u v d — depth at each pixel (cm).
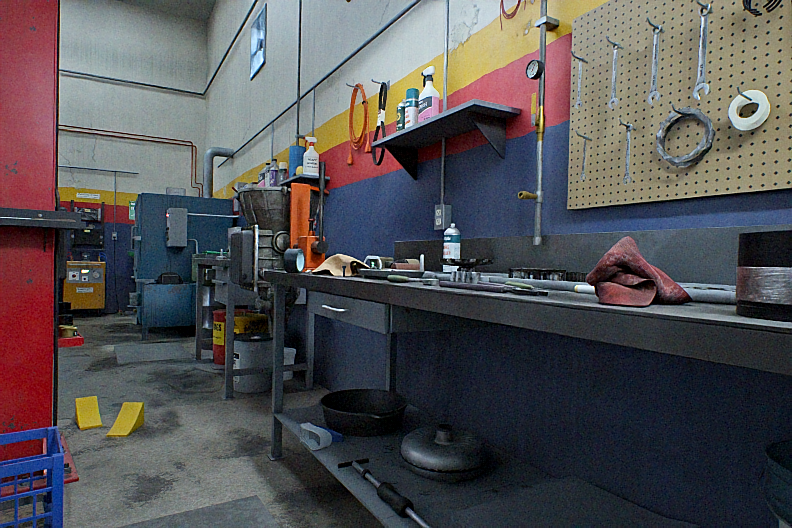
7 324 192.8
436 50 234.9
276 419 225.6
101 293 709.5
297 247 235.3
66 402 303.6
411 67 254.6
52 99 199.9
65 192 740.0
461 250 211.1
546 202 173.9
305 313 389.6
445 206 220.6
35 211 196.9
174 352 463.9
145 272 559.4
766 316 58.2
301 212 243.1
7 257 192.2
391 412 197.3
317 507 182.7
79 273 695.6
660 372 136.9
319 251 212.6
